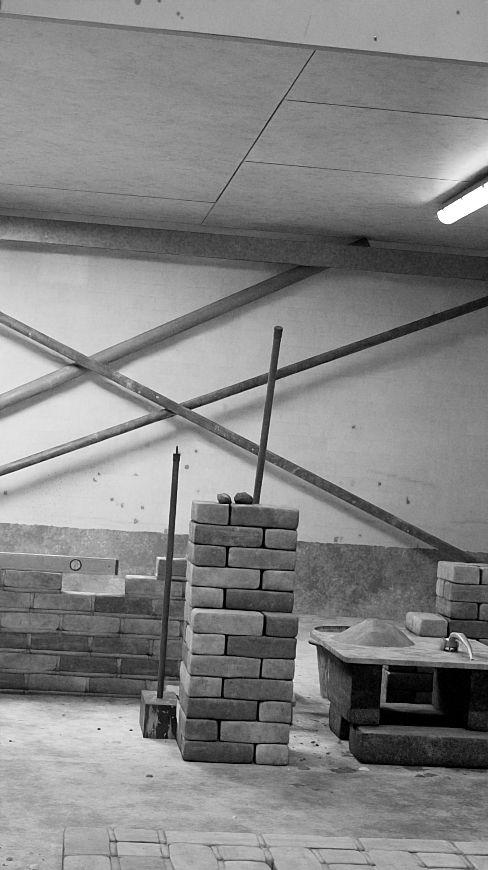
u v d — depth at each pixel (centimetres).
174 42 466.3
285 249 828.4
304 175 675.1
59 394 843.9
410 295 869.0
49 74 519.5
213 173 688.7
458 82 491.5
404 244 868.5
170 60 488.8
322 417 862.8
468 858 329.6
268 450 833.5
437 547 845.1
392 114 543.2
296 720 522.3
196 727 442.5
